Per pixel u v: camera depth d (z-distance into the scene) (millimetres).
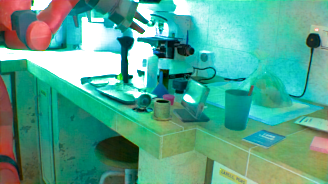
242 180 825
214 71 1610
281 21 1271
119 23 1030
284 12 1255
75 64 1633
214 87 1257
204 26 1633
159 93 1124
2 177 986
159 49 1393
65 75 1389
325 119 889
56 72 1441
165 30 1706
